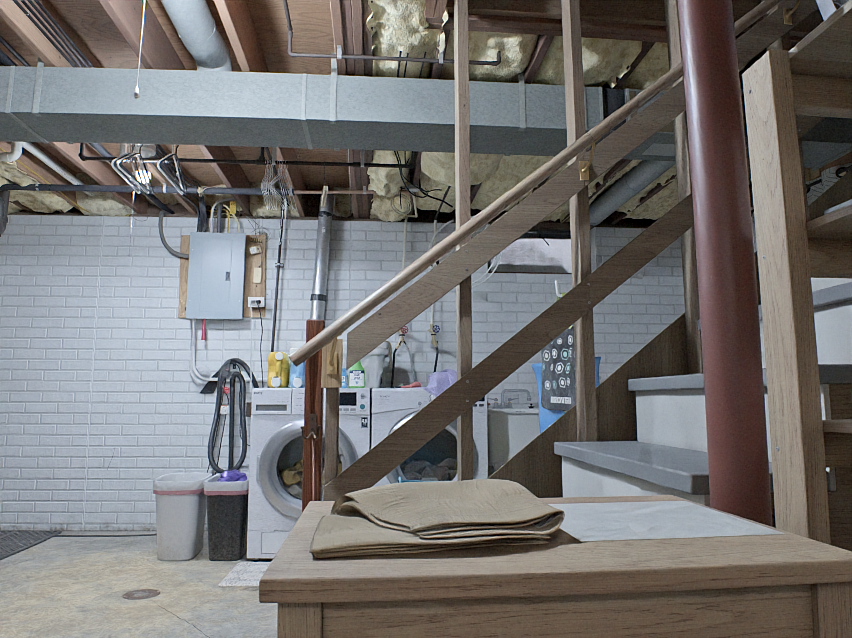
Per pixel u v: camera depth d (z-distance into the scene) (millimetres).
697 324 2022
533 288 4673
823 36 1004
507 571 566
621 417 2039
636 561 596
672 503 923
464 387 1900
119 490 4229
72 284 4384
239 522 3464
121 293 4406
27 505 4158
